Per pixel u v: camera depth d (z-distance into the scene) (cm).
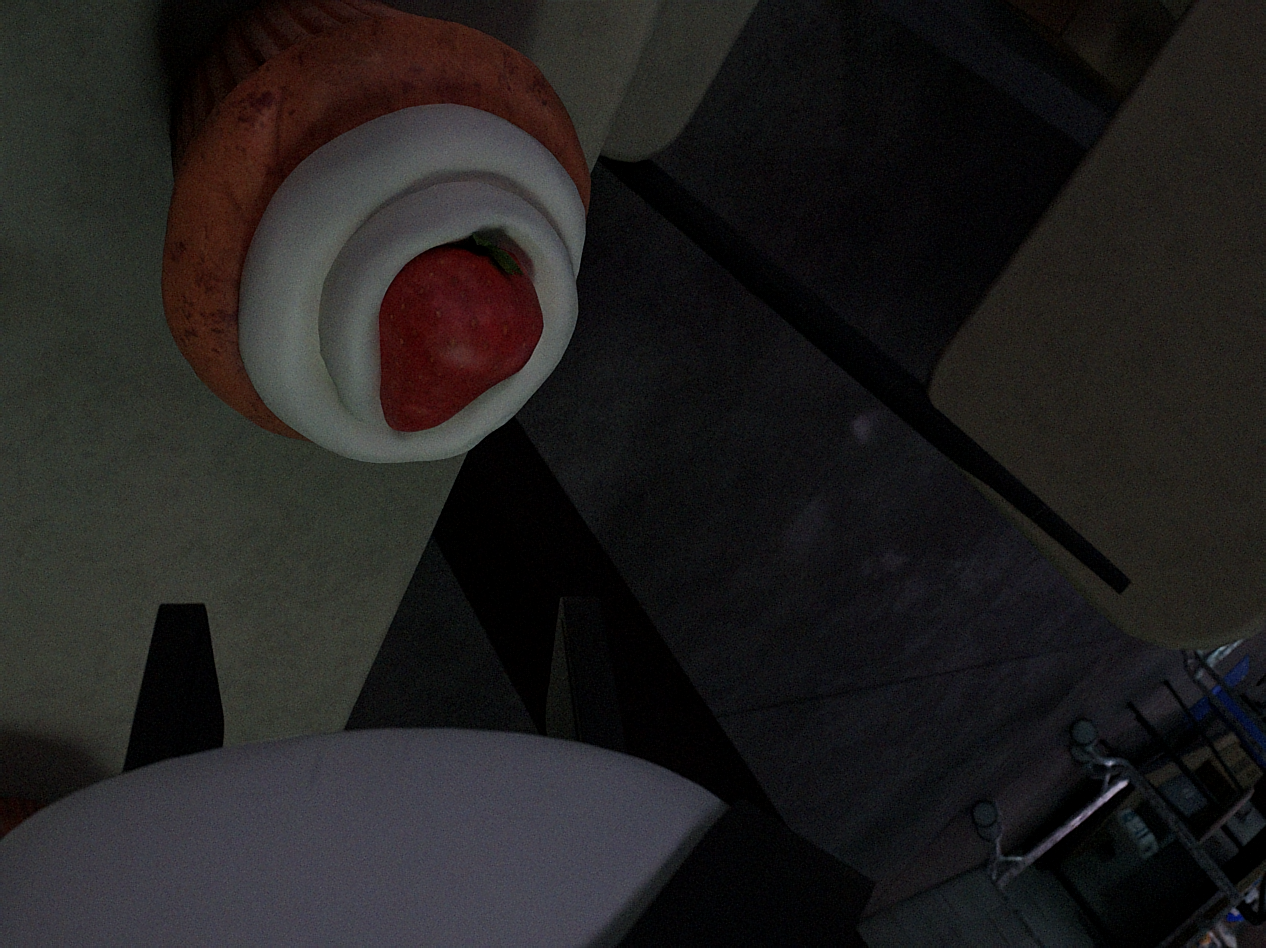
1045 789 491.1
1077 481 49.5
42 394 20.9
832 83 130.9
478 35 16.0
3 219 18.3
